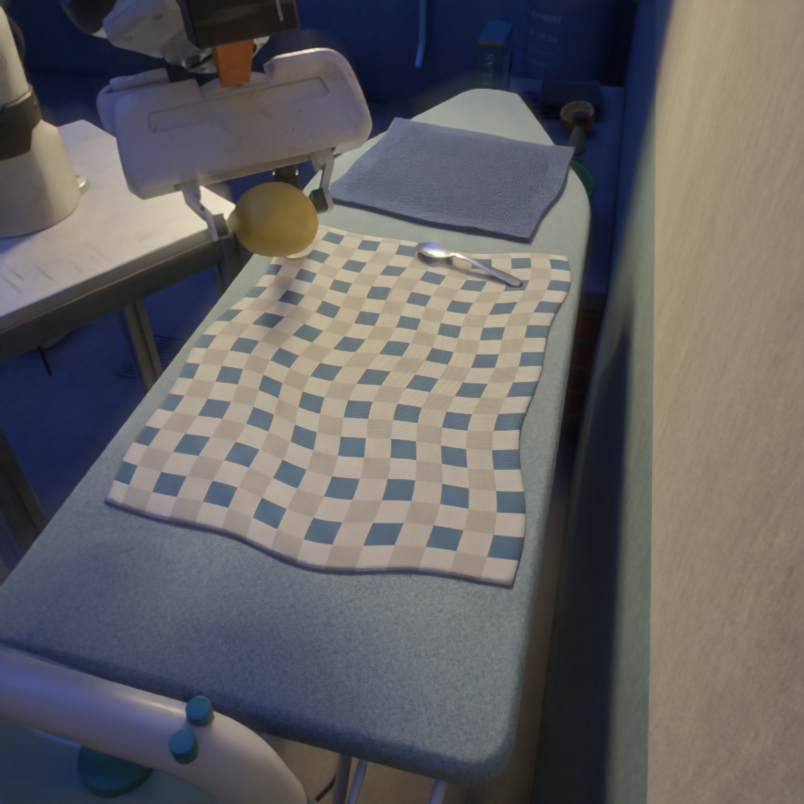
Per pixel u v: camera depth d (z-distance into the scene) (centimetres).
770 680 26.1
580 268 86.3
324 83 60.2
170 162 57.2
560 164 104.6
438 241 89.9
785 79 38.5
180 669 49.2
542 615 152.0
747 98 47.3
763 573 28.9
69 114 345.2
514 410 67.9
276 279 83.2
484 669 49.5
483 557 55.9
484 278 83.9
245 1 45.4
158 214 90.7
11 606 52.5
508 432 65.8
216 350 73.8
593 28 248.8
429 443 64.8
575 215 95.0
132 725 34.3
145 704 35.0
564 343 75.5
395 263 86.0
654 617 48.7
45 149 86.6
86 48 373.5
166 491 60.3
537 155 107.2
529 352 74.1
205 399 68.6
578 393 180.2
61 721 34.6
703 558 38.6
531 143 109.9
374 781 128.0
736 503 34.3
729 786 28.4
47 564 55.2
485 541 57.0
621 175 183.9
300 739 47.4
